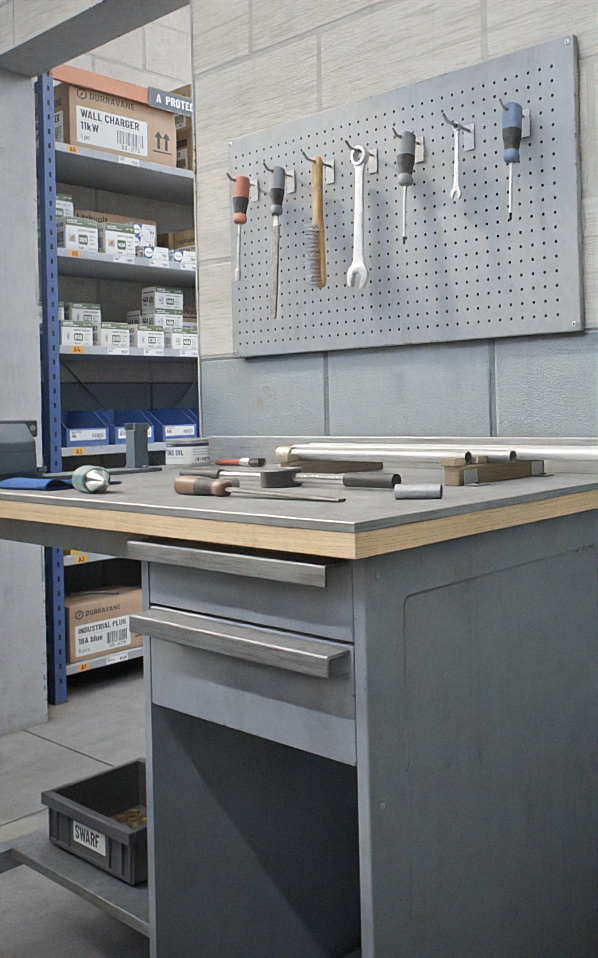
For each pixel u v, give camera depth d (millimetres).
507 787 1204
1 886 1908
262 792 1396
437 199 1688
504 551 1208
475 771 1151
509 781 1207
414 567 1066
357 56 1834
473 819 1145
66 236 3172
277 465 1910
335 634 1029
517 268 1580
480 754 1160
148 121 3435
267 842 1401
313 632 1051
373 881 1001
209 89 2127
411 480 1454
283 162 1946
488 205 1616
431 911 1078
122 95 3330
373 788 1004
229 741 1350
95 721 2908
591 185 1511
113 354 3280
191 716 1300
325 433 1902
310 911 1466
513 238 1584
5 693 2811
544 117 1543
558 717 1305
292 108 1954
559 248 1527
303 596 1060
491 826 1174
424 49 1726
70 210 3349
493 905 1173
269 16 1995
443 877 1097
